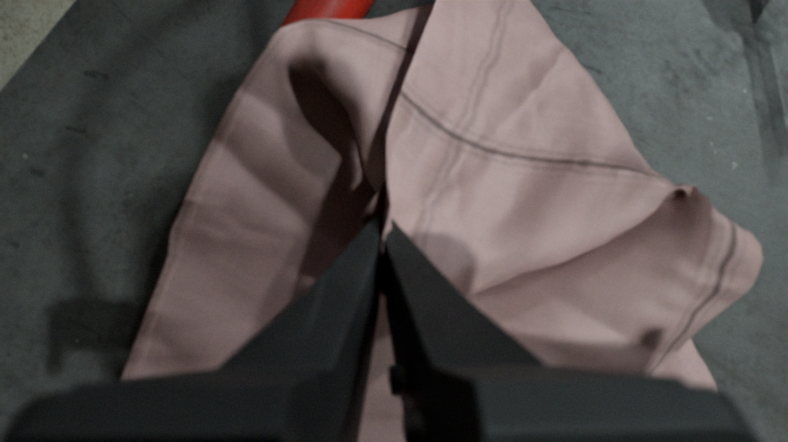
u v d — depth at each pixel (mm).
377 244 110
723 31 199
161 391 50
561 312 139
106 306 171
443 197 141
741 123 188
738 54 196
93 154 186
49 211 180
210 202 154
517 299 146
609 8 202
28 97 192
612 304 134
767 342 167
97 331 169
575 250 136
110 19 202
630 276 134
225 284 152
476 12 158
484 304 150
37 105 191
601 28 200
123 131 188
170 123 189
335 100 165
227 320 150
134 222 179
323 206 156
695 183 182
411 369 91
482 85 155
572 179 139
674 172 183
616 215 133
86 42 199
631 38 198
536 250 134
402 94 138
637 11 202
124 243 177
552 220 135
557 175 142
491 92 155
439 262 132
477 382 52
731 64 195
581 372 60
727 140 187
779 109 190
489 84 156
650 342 135
